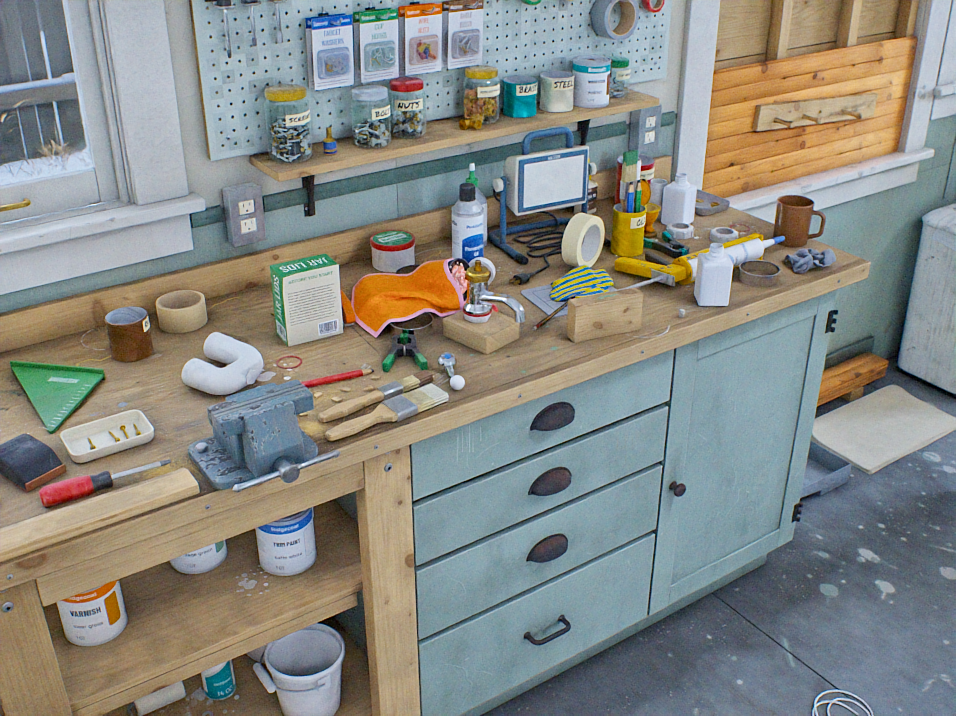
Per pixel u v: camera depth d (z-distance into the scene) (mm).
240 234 2034
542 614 2138
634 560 2249
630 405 2030
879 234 3375
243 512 1599
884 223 3367
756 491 2433
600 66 2272
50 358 1853
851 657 2420
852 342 3540
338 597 1872
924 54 3099
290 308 1856
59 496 1455
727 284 2005
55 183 1864
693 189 2378
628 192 2197
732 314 2019
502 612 2060
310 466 1574
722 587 2643
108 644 1747
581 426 1972
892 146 3226
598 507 2102
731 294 2080
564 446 1974
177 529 1542
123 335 1815
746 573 2690
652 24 2439
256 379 1784
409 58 2074
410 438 1668
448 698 2073
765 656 2427
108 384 1770
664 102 2593
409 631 1926
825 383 3371
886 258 3456
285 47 1949
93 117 1856
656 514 2227
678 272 2084
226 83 1912
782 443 2415
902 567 2704
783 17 2745
